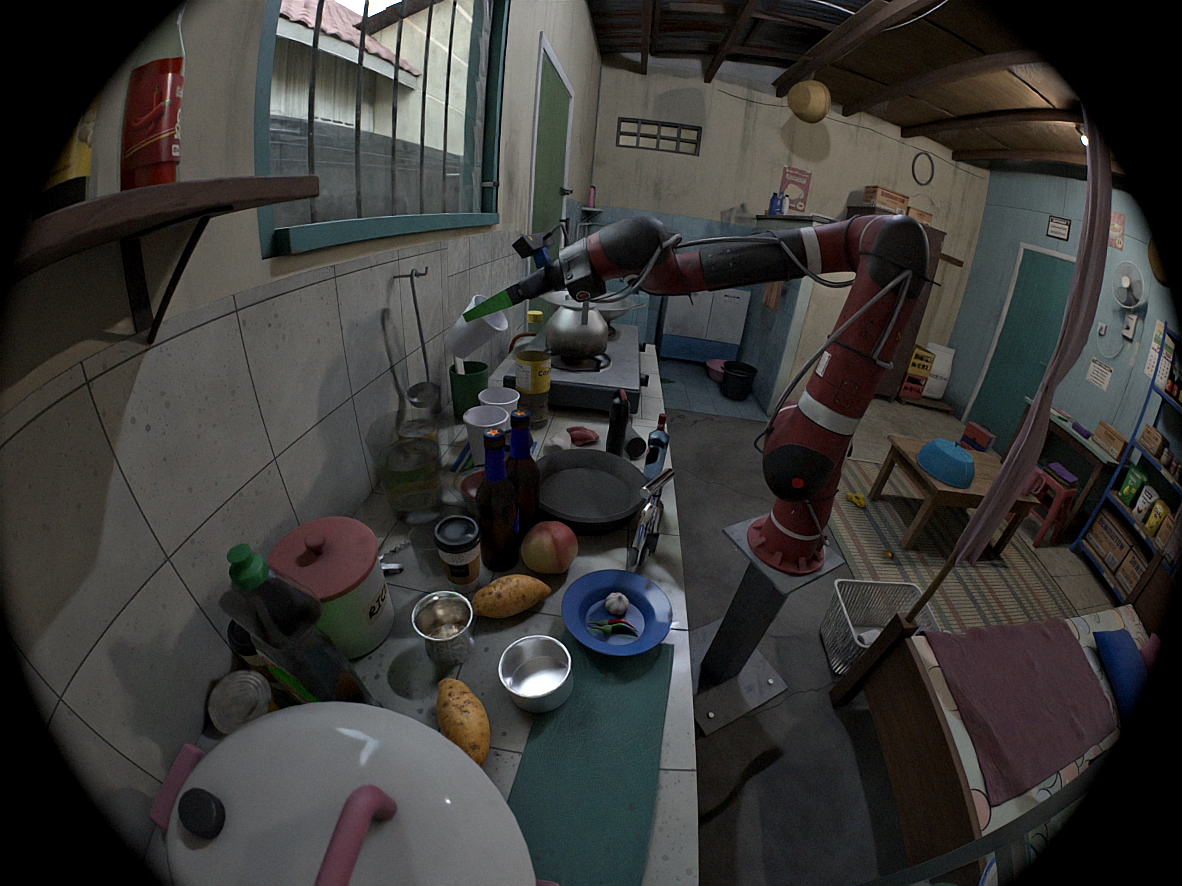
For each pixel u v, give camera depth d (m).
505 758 0.384
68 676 0.155
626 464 0.812
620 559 0.664
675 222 3.716
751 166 3.334
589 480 0.807
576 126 2.336
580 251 0.640
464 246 1.014
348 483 0.663
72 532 0.190
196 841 0.110
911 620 0.931
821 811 0.862
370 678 0.441
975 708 0.722
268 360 0.440
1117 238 1.319
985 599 1.535
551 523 0.618
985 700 0.736
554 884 0.205
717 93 3.006
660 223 0.604
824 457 0.616
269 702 0.302
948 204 3.093
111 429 0.233
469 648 0.487
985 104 1.557
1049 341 2.371
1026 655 0.826
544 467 0.799
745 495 2.214
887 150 2.975
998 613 1.448
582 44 1.996
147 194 0.133
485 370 0.976
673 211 3.667
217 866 0.103
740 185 3.447
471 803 0.189
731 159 3.328
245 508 0.425
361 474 0.704
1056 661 0.774
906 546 1.845
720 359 3.917
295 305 0.470
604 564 0.652
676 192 3.567
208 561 0.364
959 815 0.503
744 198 3.507
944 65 1.387
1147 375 1.268
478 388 0.979
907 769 0.739
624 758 0.392
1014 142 1.823
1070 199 1.760
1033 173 2.134
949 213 3.140
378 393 0.730
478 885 0.145
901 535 1.965
